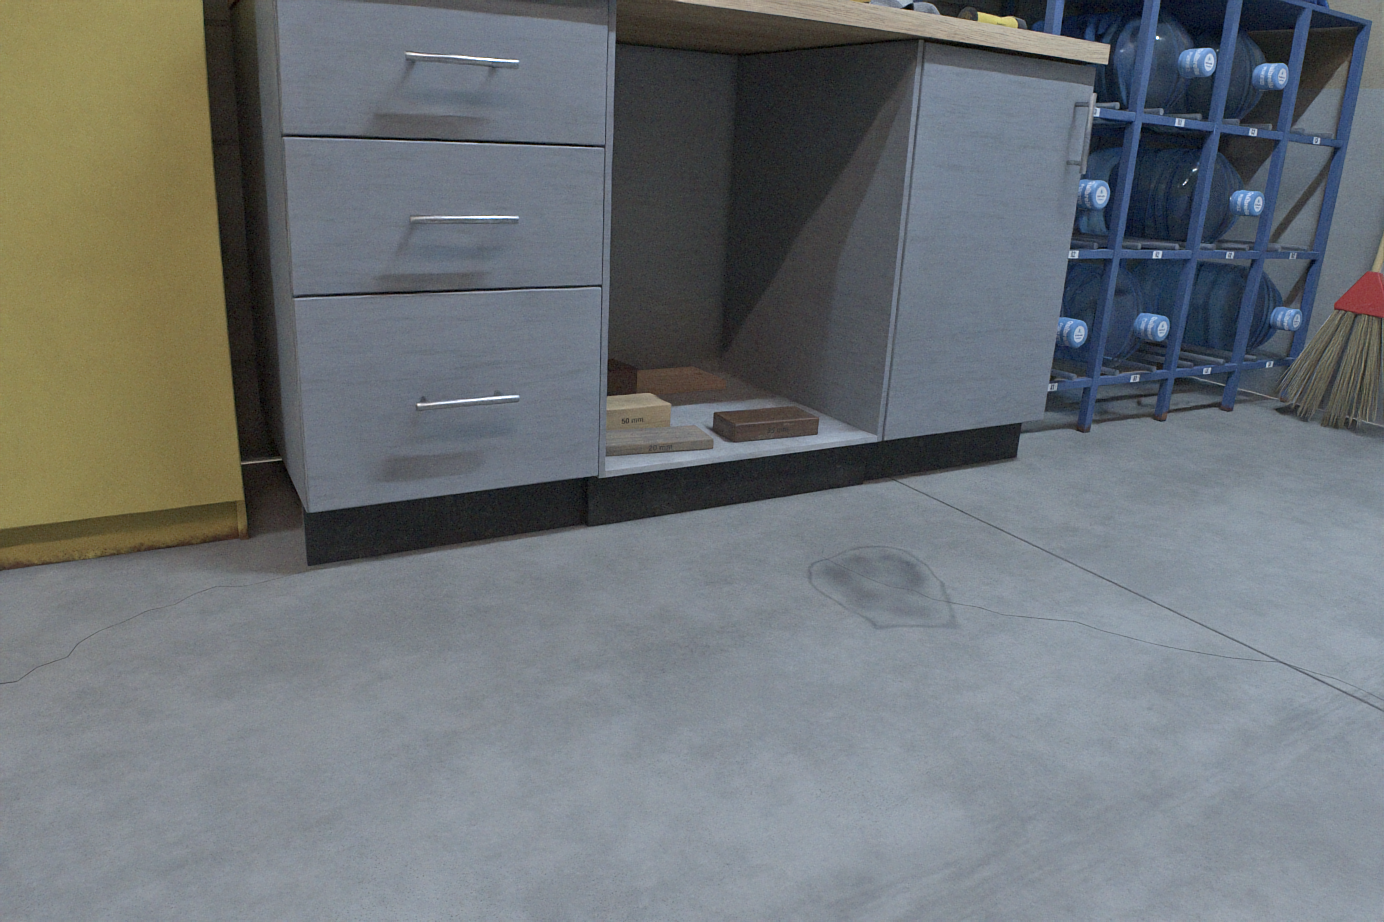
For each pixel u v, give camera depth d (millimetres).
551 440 1506
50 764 951
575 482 1616
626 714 1104
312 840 875
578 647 1246
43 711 1038
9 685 1081
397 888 825
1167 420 2538
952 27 1623
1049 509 1829
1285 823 957
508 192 1358
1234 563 1614
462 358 1397
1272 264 2834
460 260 1353
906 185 1704
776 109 2006
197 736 1015
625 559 1518
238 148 1694
